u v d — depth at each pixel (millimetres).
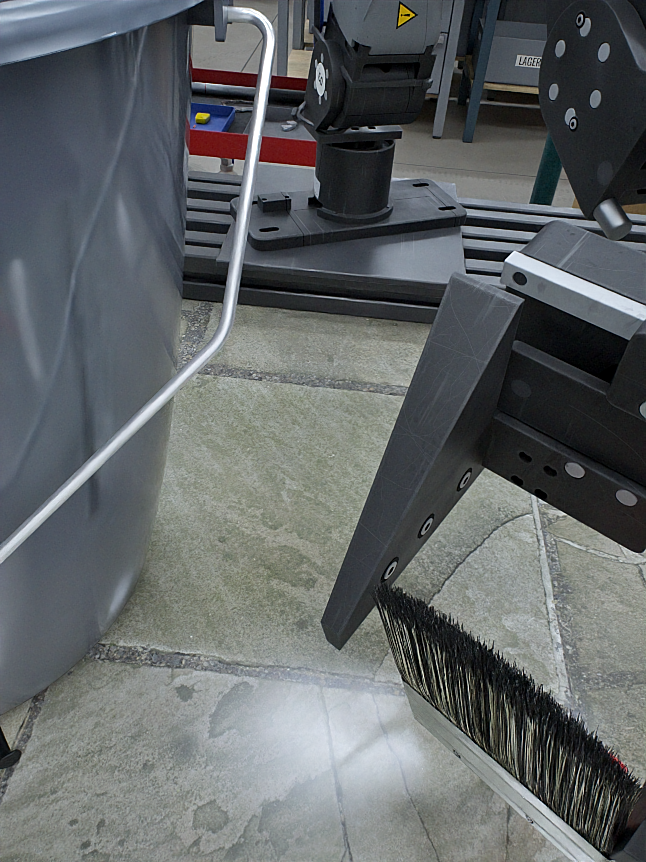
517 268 175
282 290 548
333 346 525
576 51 244
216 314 547
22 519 209
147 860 268
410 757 303
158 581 361
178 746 300
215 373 492
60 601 257
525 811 192
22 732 300
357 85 460
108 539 262
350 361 512
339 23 454
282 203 559
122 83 161
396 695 323
